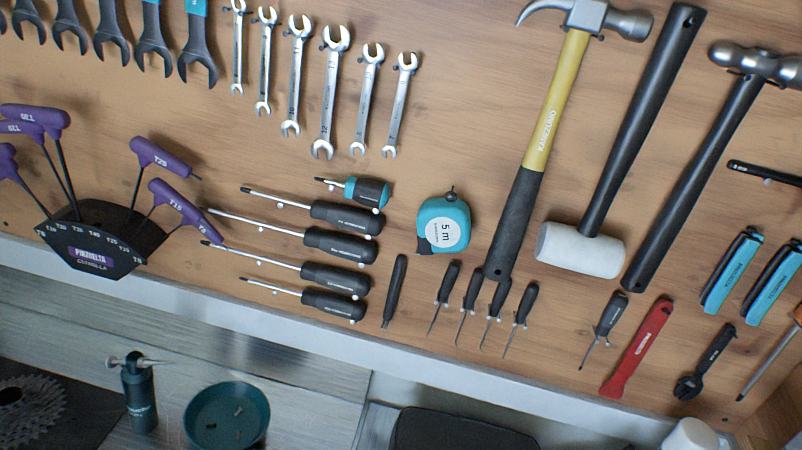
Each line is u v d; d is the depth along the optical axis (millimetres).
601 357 760
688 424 706
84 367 860
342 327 824
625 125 536
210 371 902
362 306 766
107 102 679
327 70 583
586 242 601
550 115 545
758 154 566
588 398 802
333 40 583
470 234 647
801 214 593
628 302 700
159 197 668
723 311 681
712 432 703
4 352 853
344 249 702
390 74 592
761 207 597
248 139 671
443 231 638
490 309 726
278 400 882
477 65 570
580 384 796
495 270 636
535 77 565
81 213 737
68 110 696
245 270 794
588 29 502
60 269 851
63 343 890
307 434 841
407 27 562
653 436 811
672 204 586
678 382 759
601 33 530
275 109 641
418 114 612
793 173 570
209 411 823
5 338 875
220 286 822
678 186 579
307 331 823
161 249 802
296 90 603
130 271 749
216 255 788
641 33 496
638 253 633
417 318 783
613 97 562
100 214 741
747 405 759
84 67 657
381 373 889
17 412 744
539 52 551
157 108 670
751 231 606
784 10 491
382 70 592
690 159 583
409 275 742
